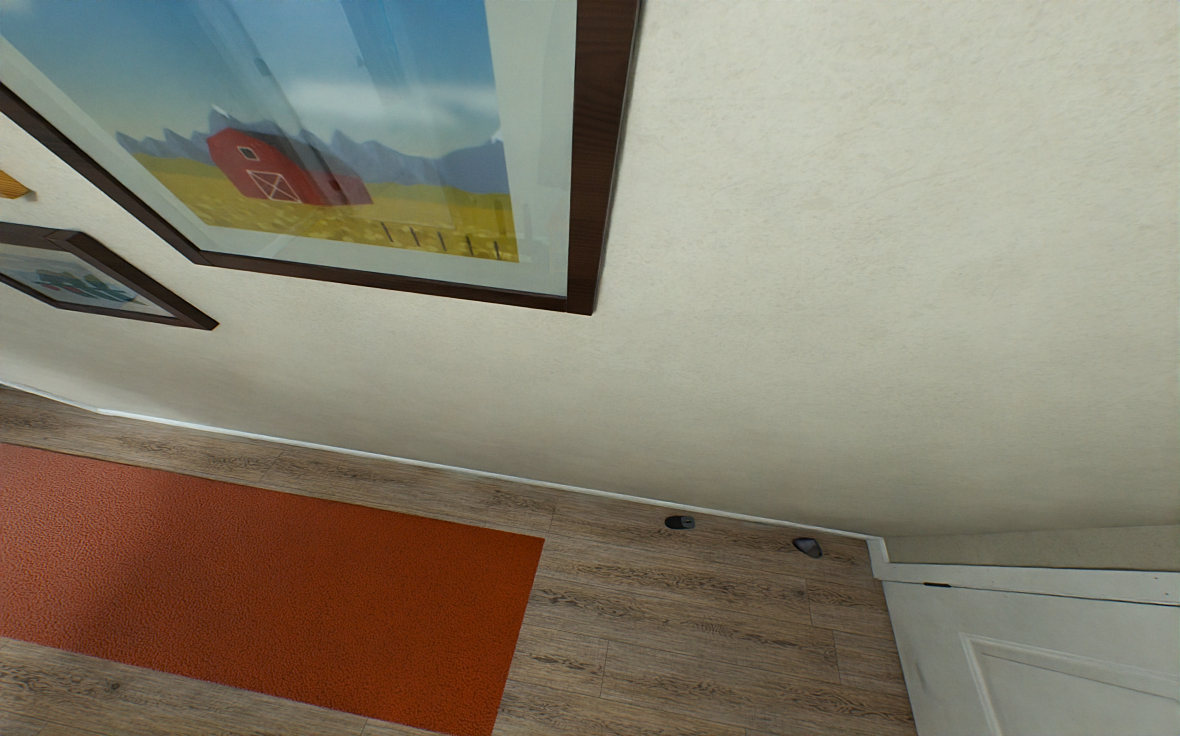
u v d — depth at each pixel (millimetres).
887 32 187
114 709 1170
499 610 1355
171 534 1480
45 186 395
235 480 1627
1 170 382
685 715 1200
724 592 1418
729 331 430
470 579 1414
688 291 381
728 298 381
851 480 870
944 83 201
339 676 1229
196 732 1143
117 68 251
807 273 334
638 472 1147
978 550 1138
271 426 1449
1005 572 1043
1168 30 171
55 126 303
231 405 1222
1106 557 870
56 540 1455
